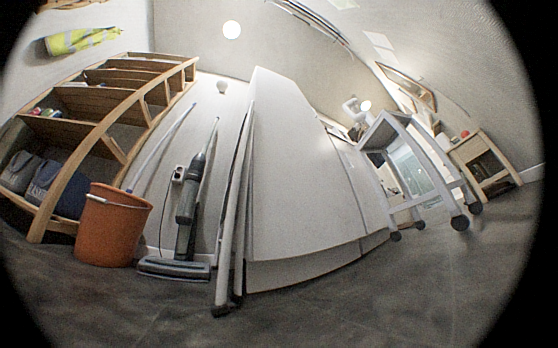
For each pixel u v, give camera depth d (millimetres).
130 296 112
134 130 663
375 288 155
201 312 140
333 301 163
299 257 349
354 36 800
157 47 1112
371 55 939
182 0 688
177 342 61
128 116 583
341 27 788
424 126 1446
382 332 53
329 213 430
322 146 691
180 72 876
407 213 1091
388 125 616
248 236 321
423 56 317
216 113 1093
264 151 475
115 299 84
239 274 216
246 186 347
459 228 152
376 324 69
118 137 579
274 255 282
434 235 258
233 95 1404
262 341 86
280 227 333
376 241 536
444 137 513
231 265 512
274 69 1691
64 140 264
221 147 898
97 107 444
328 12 639
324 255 381
